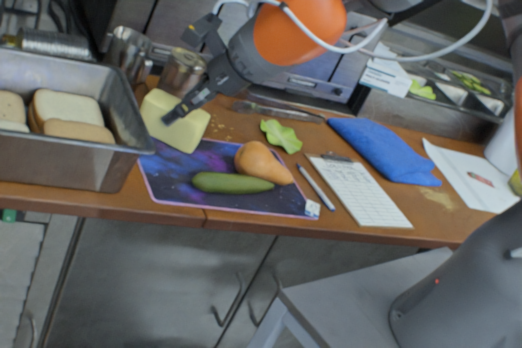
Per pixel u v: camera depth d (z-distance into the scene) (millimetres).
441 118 1893
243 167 1258
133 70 1337
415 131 1876
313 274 1384
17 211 1027
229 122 1453
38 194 1005
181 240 1195
